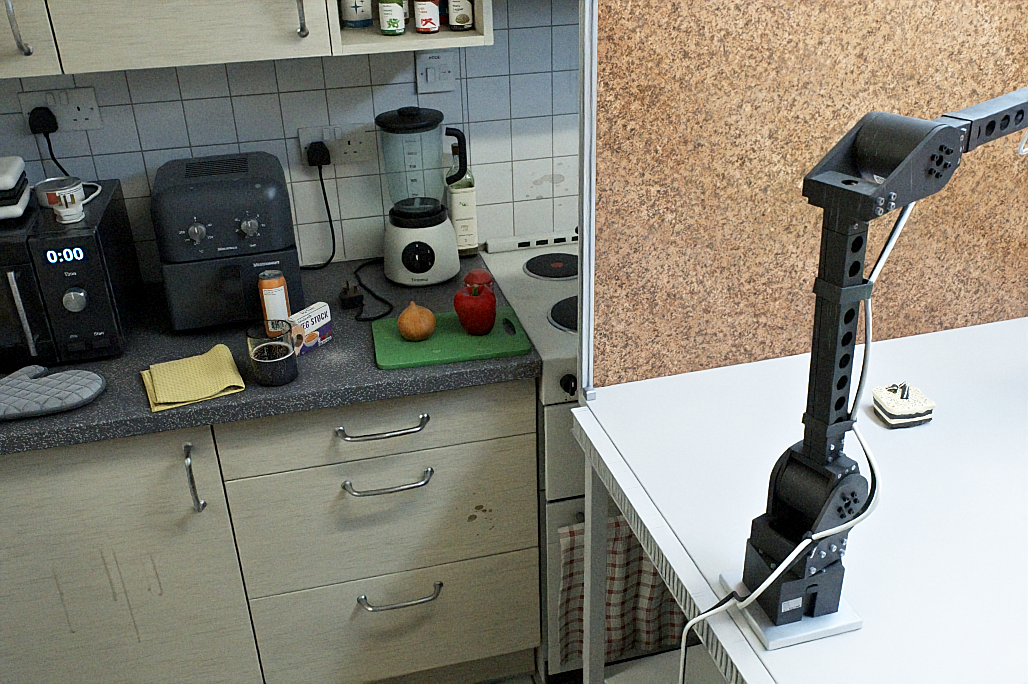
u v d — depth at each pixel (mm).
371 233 2167
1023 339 1744
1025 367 1648
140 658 1834
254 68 1947
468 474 1831
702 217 1536
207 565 1777
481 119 2112
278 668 1930
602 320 1571
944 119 963
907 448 1431
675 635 2029
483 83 2077
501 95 2099
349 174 2094
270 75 1961
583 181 1430
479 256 2180
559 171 2212
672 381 1639
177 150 1982
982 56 1545
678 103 1436
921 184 898
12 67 1561
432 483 1820
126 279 1861
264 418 1669
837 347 962
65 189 1758
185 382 1651
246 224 1743
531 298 1980
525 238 2227
